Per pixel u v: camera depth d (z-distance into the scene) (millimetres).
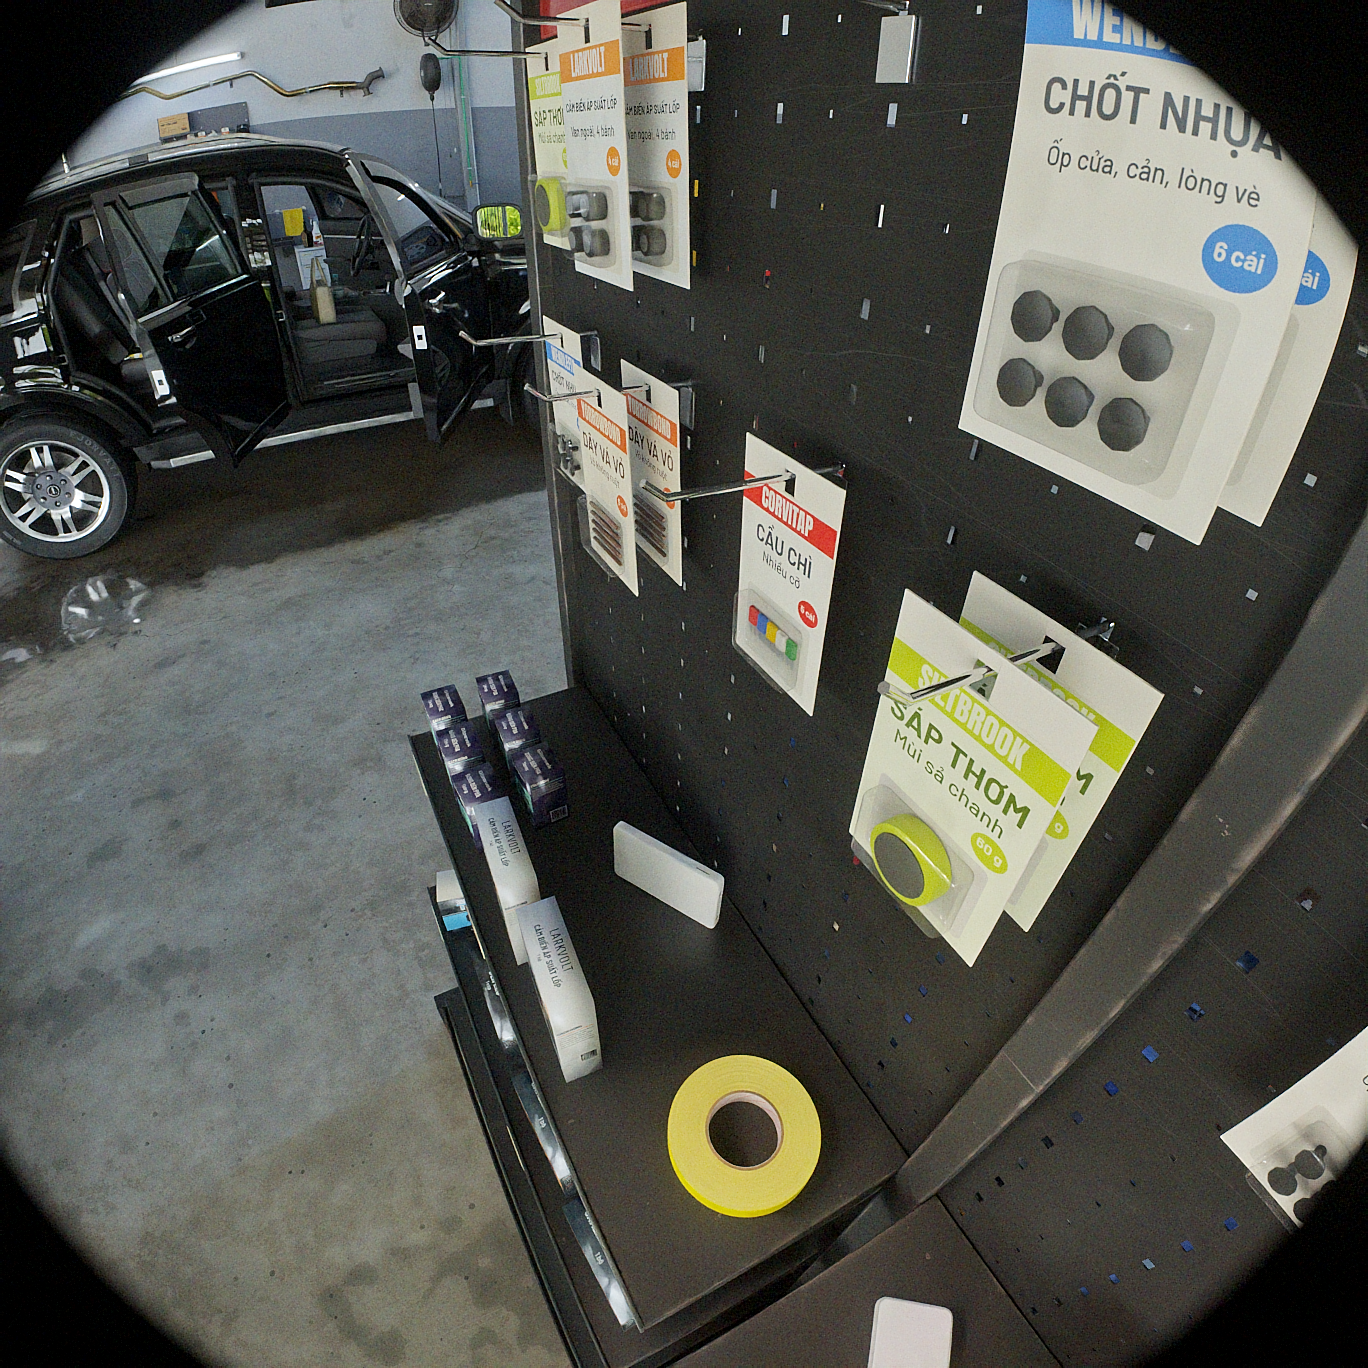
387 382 3736
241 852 2025
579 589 1063
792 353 469
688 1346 1067
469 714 2515
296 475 4134
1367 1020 248
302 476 4121
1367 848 240
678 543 631
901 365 389
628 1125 672
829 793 596
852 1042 694
